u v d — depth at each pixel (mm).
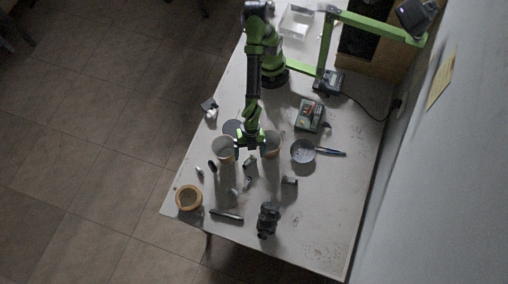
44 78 2613
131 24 2766
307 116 1516
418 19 983
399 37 1138
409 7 1004
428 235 658
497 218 442
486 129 553
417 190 816
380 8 1275
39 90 2575
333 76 1571
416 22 986
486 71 628
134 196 2235
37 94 2563
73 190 2270
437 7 989
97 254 2110
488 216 465
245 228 1384
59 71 2630
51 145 2401
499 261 409
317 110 1525
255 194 1433
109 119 2454
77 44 2718
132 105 2488
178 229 2142
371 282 974
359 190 1418
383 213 1096
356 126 1524
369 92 1584
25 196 2272
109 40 2717
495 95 560
